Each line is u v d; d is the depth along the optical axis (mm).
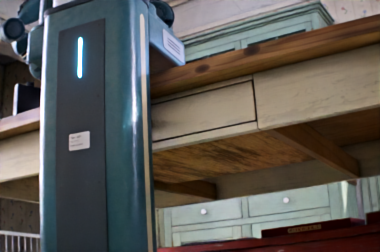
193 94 1129
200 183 1836
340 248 1677
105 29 1043
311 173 1755
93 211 954
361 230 1645
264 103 1035
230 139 1174
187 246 1944
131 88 1001
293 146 1191
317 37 948
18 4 3929
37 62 1182
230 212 3229
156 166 1399
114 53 1020
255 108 1046
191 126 1108
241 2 4082
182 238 3359
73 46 1062
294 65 1018
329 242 1700
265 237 1809
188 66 1080
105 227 937
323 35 943
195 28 4227
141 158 980
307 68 1003
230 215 3225
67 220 972
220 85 1094
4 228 4926
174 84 1099
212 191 1900
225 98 1080
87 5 1077
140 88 1022
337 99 960
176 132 1123
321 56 994
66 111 1030
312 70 997
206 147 1231
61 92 1046
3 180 1388
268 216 3099
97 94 1010
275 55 985
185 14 4334
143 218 949
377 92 923
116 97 994
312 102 984
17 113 1419
